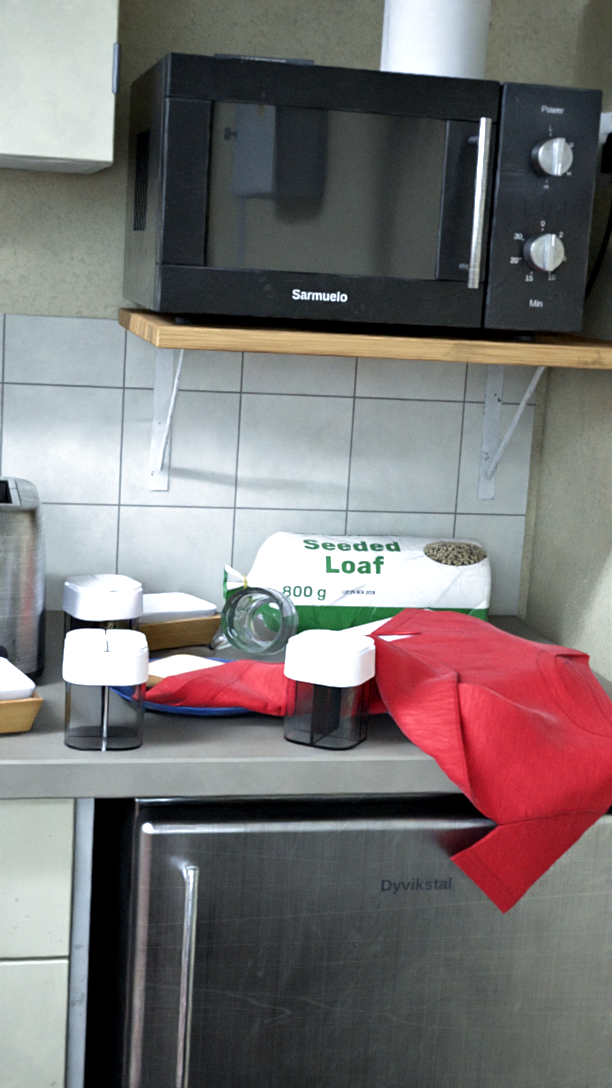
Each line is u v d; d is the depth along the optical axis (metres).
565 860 1.597
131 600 1.744
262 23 1.974
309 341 1.639
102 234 1.982
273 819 1.531
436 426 2.102
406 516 2.117
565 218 1.682
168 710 1.595
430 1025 1.601
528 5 2.040
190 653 1.873
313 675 1.529
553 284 1.693
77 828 1.531
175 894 1.516
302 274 1.635
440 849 1.566
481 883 1.560
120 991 1.636
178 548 2.060
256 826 1.522
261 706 1.589
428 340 1.667
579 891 1.607
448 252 1.663
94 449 2.013
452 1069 1.615
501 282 1.681
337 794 1.531
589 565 1.987
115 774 1.477
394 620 1.832
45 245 1.970
